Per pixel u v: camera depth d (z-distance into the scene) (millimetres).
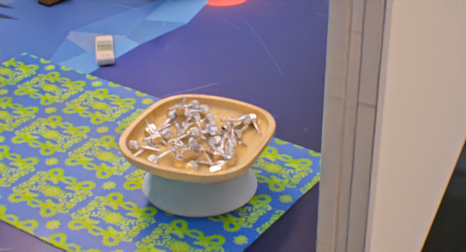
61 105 1280
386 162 690
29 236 1014
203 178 988
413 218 889
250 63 1403
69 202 1070
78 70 1381
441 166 1017
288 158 1156
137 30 1513
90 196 1081
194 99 1147
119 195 1082
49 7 1601
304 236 1014
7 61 1405
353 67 646
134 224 1031
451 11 853
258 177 1117
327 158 681
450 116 1004
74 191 1090
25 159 1153
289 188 1096
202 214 1043
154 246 995
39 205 1064
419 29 710
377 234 716
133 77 1360
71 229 1023
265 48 1451
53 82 1342
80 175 1121
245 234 1015
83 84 1337
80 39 1481
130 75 1366
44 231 1019
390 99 655
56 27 1524
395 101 675
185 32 1506
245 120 1093
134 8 1597
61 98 1298
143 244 999
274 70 1381
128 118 1247
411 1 656
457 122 1078
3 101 1290
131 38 1485
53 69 1380
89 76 1360
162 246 995
